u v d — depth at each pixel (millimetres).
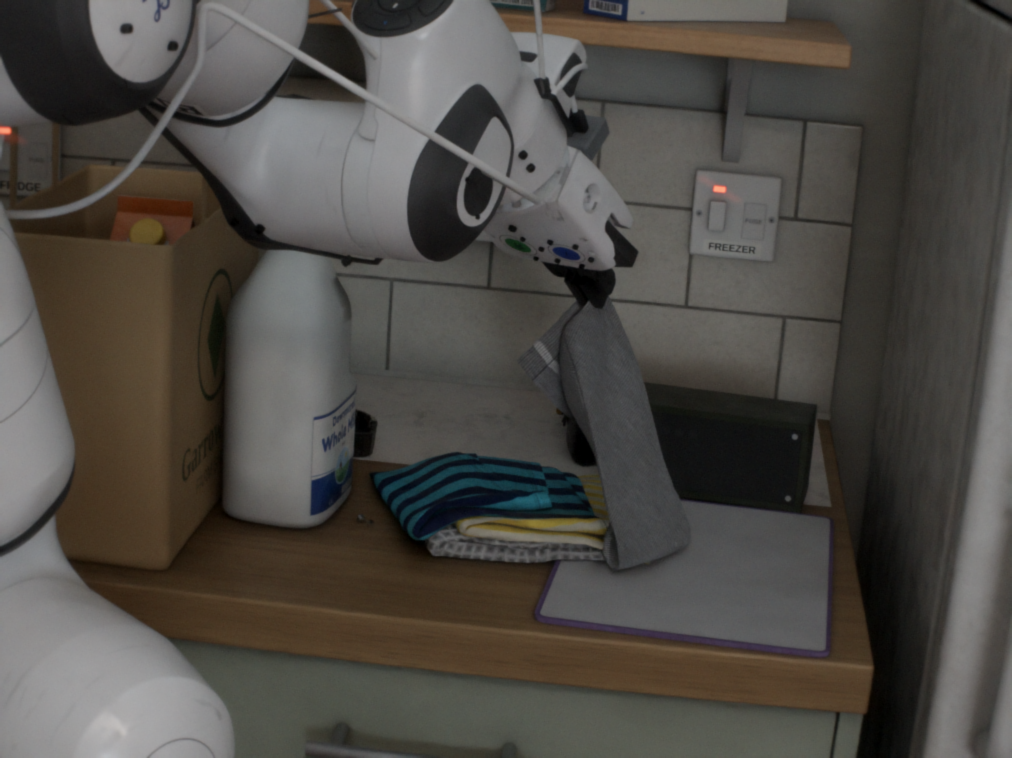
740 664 1291
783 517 1550
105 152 1848
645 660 1298
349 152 1093
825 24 1702
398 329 1868
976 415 1209
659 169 1795
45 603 826
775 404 1591
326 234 1119
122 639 801
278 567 1380
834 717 1317
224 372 1484
